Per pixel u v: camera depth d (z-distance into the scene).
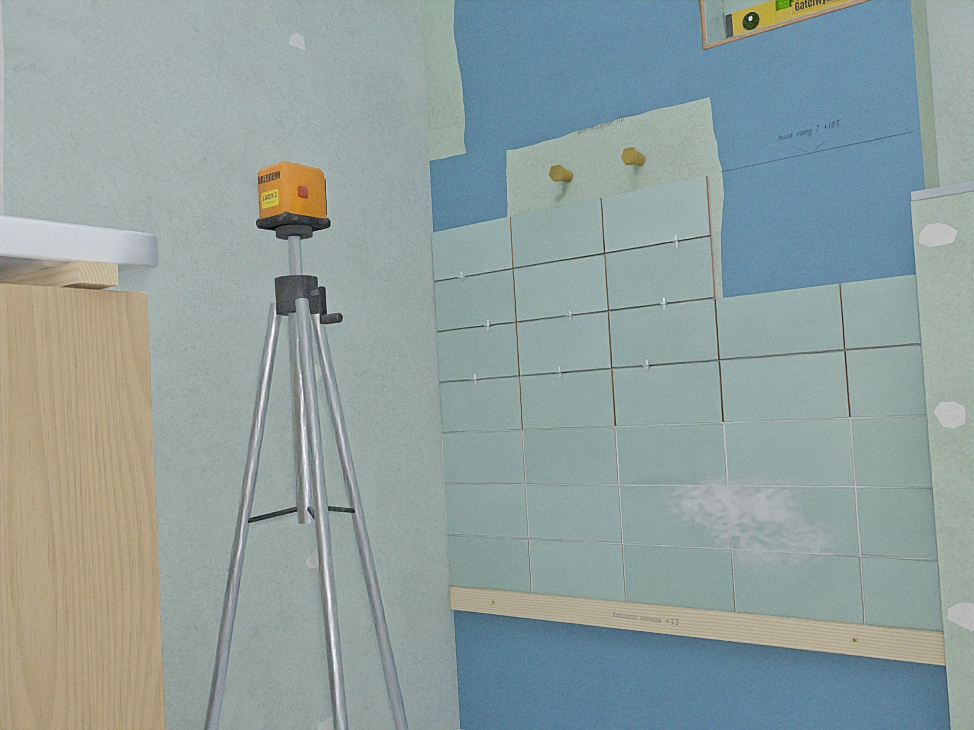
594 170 1.702
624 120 1.664
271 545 1.554
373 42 1.836
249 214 1.567
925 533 1.351
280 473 1.580
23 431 0.789
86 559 0.824
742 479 1.519
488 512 1.836
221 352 1.503
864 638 1.392
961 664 1.227
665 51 1.615
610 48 1.681
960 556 1.228
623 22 1.665
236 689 1.480
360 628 1.699
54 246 0.820
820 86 1.453
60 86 1.321
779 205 1.492
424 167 1.930
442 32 1.923
